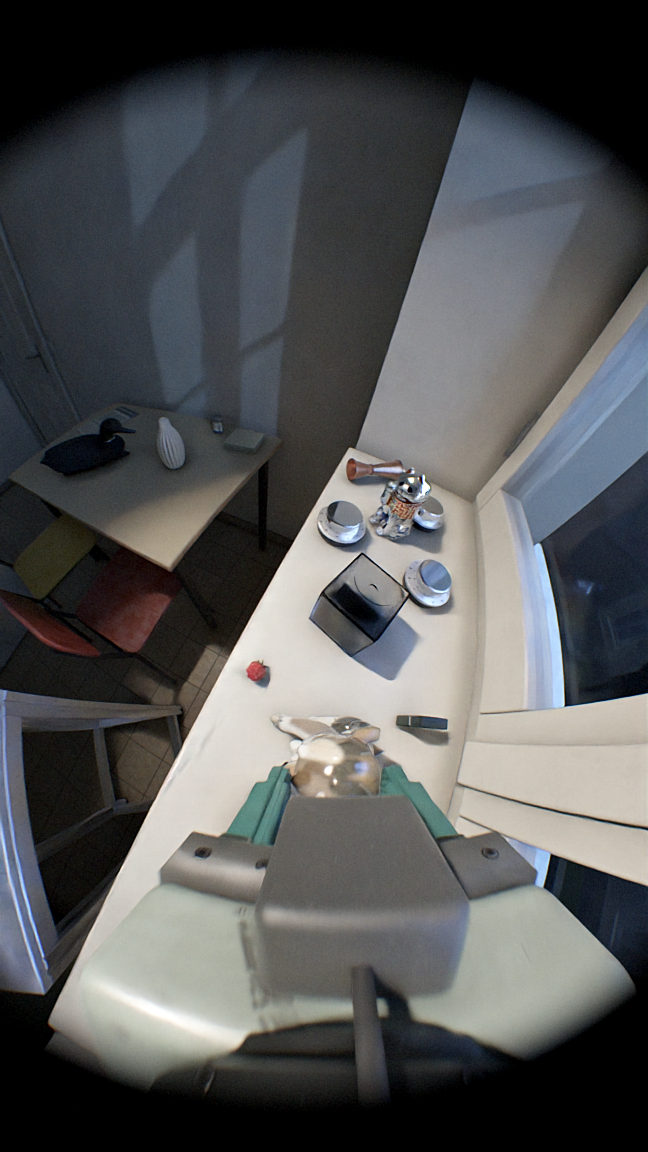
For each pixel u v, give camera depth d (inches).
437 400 14.60
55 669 39.04
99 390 39.71
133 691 40.66
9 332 28.25
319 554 14.36
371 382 25.35
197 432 34.86
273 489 48.07
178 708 38.68
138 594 32.55
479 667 11.69
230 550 59.35
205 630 49.00
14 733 8.43
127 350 30.31
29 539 52.78
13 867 4.34
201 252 16.35
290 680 10.73
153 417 36.79
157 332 26.75
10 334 28.75
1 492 59.06
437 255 7.21
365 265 14.73
